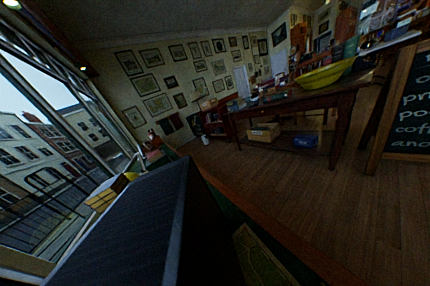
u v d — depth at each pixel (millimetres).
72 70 1714
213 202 239
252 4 3165
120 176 579
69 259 97
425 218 457
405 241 432
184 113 3595
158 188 148
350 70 695
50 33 1127
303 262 194
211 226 147
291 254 209
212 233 138
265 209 803
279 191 879
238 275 173
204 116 2673
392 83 523
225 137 2284
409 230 450
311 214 655
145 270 63
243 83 5023
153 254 70
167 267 60
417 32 1150
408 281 362
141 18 2141
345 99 580
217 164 1686
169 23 2560
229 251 185
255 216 303
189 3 2295
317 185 787
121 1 1722
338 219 582
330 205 651
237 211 338
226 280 114
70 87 1416
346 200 637
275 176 1026
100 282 67
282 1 3637
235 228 296
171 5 2164
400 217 491
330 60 733
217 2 2580
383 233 474
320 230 576
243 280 192
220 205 385
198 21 2909
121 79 2534
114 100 2535
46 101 802
